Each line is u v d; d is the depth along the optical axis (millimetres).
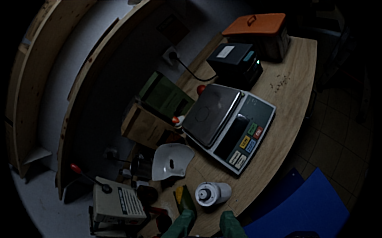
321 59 714
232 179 319
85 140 540
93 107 516
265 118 298
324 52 669
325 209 116
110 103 568
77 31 284
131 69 560
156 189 508
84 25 293
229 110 337
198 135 374
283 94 309
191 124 418
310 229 117
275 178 812
